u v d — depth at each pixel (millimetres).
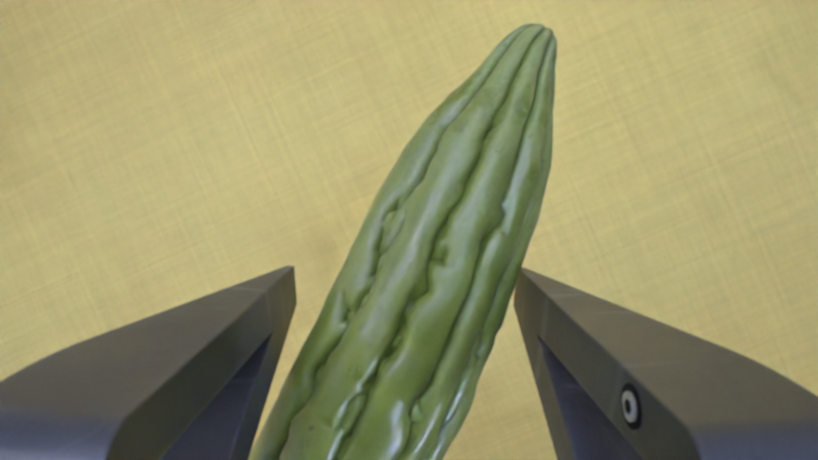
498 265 126
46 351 287
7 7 280
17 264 286
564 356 114
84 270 284
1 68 282
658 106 264
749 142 262
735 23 260
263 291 123
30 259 285
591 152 267
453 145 126
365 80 271
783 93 260
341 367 123
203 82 276
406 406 122
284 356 279
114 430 71
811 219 262
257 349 126
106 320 284
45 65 280
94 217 282
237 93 275
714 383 83
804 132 260
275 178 276
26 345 287
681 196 265
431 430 126
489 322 130
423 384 123
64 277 284
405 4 269
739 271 265
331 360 125
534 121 131
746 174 263
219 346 101
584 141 267
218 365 101
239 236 278
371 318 122
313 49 272
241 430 114
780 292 264
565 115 267
